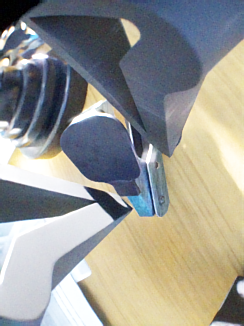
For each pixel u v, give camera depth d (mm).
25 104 104
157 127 57
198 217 105
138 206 97
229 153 94
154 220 117
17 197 52
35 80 104
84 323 146
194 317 114
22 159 187
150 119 54
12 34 126
